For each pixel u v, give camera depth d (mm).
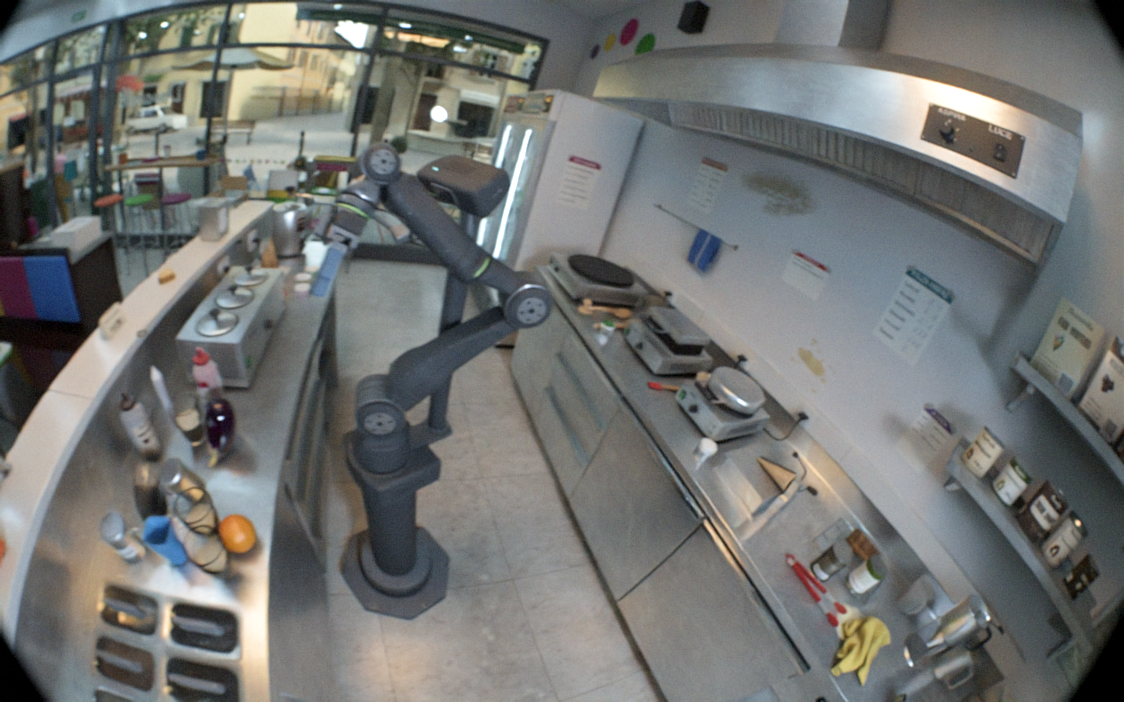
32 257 575
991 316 647
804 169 1324
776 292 1491
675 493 1126
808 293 1340
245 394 796
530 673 1059
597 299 1992
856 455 1050
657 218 2264
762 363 1500
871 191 1049
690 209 1998
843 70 612
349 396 2071
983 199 578
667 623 1044
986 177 356
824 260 1269
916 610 625
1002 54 385
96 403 362
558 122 2146
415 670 946
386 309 3031
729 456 1053
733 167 1699
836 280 1220
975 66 512
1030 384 431
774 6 1278
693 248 1898
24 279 561
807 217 1333
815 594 694
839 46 804
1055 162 200
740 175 1661
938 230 815
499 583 1396
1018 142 266
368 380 788
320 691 551
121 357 464
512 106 2879
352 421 1919
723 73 987
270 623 402
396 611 1103
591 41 3127
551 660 1127
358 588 1125
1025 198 283
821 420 1210
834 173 1160
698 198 1936
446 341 768
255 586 434
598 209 2594
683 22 1791
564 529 1746
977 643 347
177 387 694
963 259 737
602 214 2627
